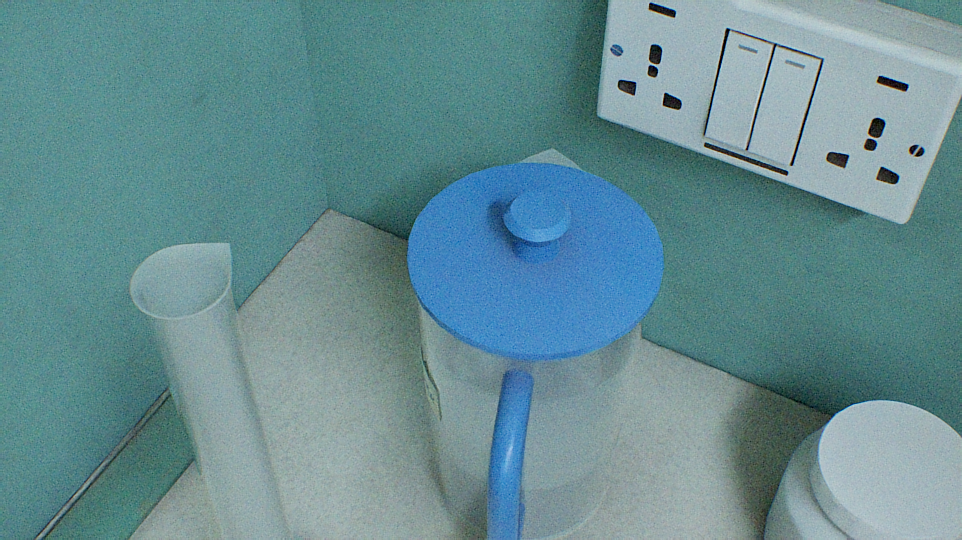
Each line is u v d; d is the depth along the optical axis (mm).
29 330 522
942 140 486
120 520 579
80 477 603
